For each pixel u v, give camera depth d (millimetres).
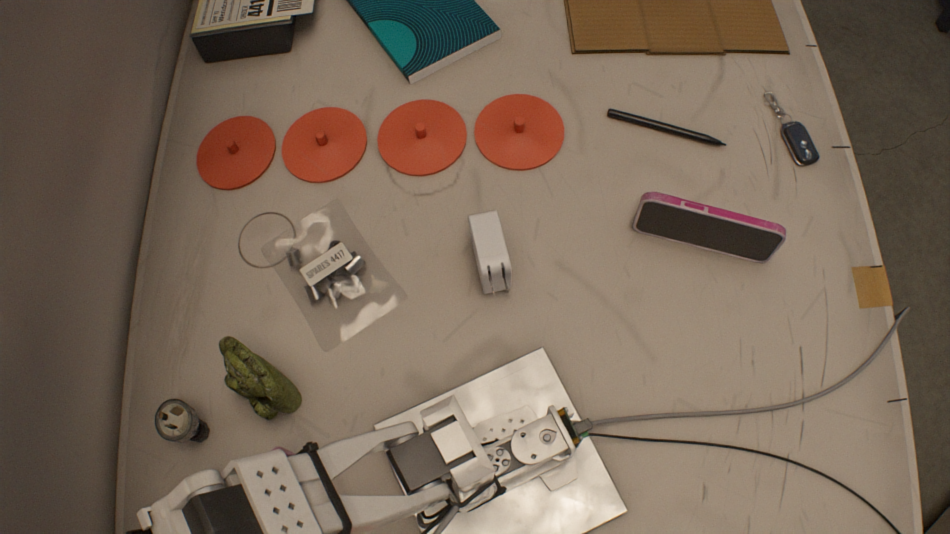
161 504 331
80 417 638
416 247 753
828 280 703
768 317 694
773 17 836
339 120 818
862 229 722
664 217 696
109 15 715
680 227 704
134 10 776
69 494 597
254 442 684
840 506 611
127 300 762
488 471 404
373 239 760
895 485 611
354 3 874
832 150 763
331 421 687
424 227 761
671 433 658
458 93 825
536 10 868
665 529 622
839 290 698
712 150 773
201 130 835
